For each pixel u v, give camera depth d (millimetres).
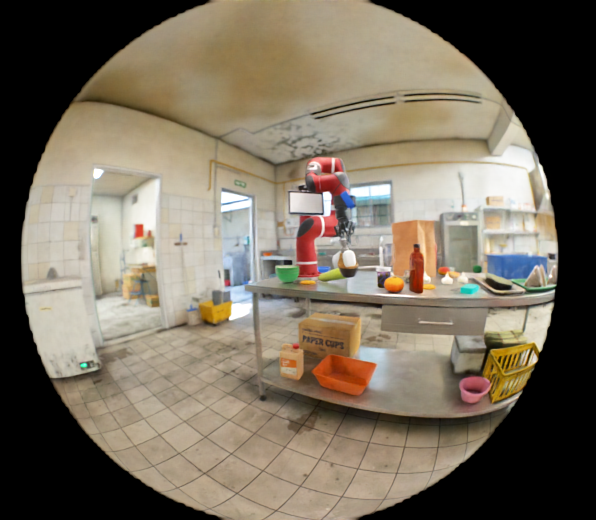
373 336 2281
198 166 3009
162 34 871
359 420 1054
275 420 1109
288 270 1240
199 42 1196
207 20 902
